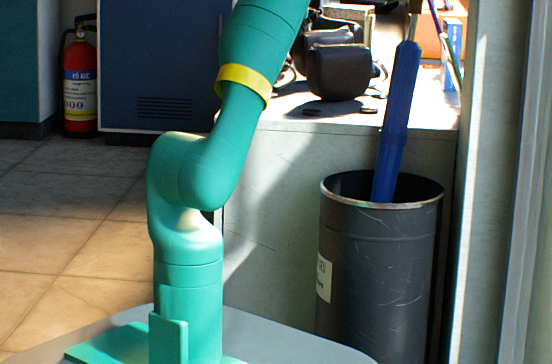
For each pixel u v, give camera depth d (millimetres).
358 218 1631
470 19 1652
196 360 1375
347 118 1832
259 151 1825
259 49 1348
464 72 1717
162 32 3695
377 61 2094
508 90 1568
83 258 2713
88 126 3942
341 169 1819
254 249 1875
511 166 1599
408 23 2585
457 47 2078
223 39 1369
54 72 3970
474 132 1591
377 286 1652
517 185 1562
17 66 3766
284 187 1838
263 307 1904
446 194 1812
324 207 1688
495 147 1594
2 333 2246
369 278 1651
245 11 1366
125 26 3703
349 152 1809
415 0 1730
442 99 2027
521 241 1585
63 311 2377
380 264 1641
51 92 3949
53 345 1511
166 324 1366
